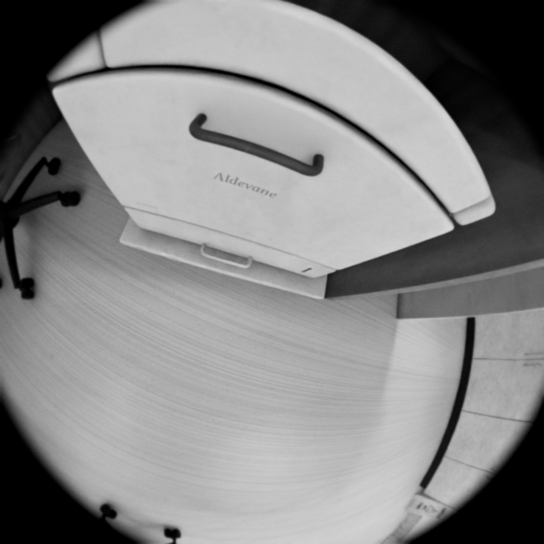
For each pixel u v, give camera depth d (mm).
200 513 230
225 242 312
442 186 89
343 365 512
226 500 282
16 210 145
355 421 488
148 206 221
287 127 91
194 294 419
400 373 598
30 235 238
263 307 469
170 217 257
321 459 418
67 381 234
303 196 158
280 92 72
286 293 497
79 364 267
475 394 648
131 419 286
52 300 263
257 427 392
